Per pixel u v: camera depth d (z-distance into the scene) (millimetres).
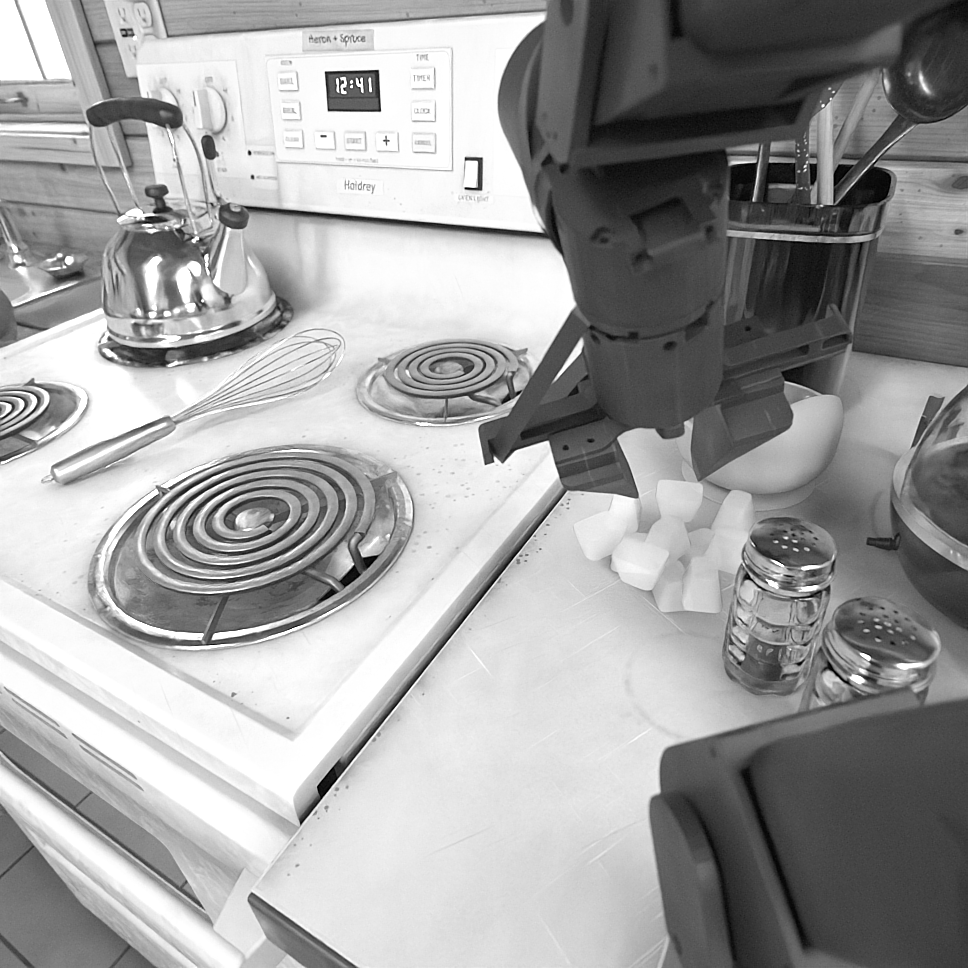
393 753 384
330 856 340
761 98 192
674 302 241
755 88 186
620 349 265
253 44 829
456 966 298
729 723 385
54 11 1074
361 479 567
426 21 717
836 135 667
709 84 163
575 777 365
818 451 499
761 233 551
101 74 1112
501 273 807
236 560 495
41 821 457
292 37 798
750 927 189
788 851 171
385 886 327
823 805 152
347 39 764
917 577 432
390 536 525
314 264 943
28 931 1197
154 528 576
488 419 662
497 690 414
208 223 822
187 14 976
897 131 575
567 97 193
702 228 212
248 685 421
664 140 203
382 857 338
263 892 329
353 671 419
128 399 751
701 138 204
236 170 917
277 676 425
